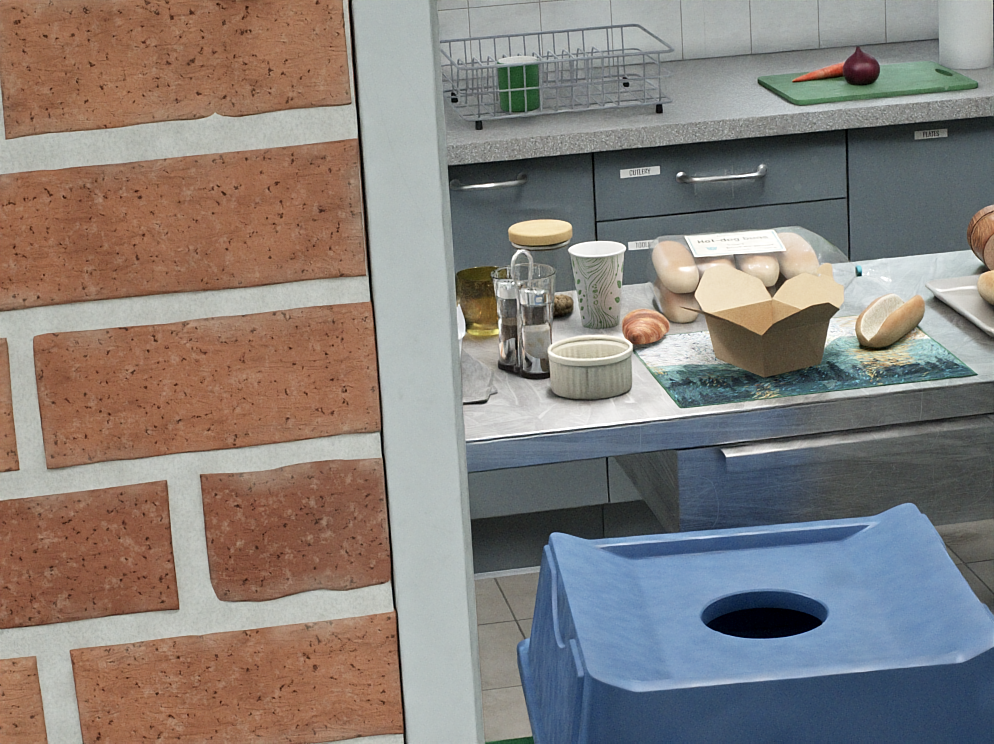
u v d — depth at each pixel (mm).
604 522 5189
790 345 3382
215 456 1035
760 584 2916
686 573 2961
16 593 1033
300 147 1003
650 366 3458
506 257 4929
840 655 2714
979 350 3444
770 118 4901
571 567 2915
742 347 3402
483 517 5070
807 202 5005
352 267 1019
